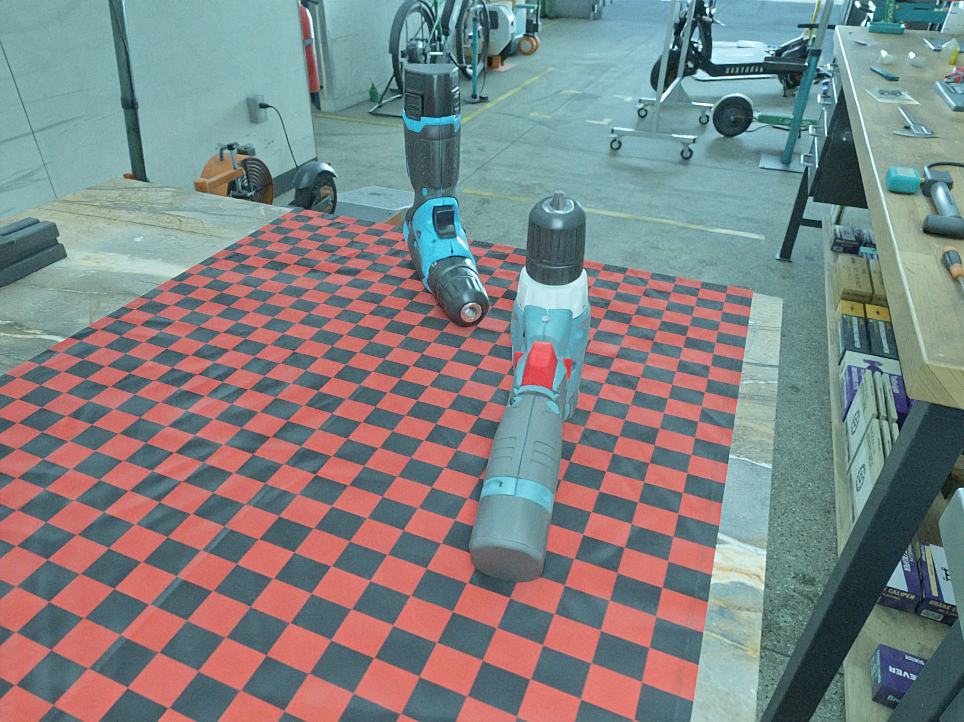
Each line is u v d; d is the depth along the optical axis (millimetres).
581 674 332
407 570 383
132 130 1868
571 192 3522
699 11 5087
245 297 650
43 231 688
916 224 861
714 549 399
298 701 319
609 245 2966
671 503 430
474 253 740
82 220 806
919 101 1439
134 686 324
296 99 3389
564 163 3928
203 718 312
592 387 534
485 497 368
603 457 465
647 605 366
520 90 5522
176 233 777
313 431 484
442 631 351
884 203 925
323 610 361
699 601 369
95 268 700
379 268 706
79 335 589
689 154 3986
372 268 706
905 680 1026
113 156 2487
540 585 376
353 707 317
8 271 664
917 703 517
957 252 758
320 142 4220
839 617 828
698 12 5096
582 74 6101
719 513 423
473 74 5089
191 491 433
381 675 331
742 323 620
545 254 397
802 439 1882
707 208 3355
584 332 436
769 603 1432
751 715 317
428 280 614
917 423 668
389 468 453
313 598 367
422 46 4804
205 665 334
